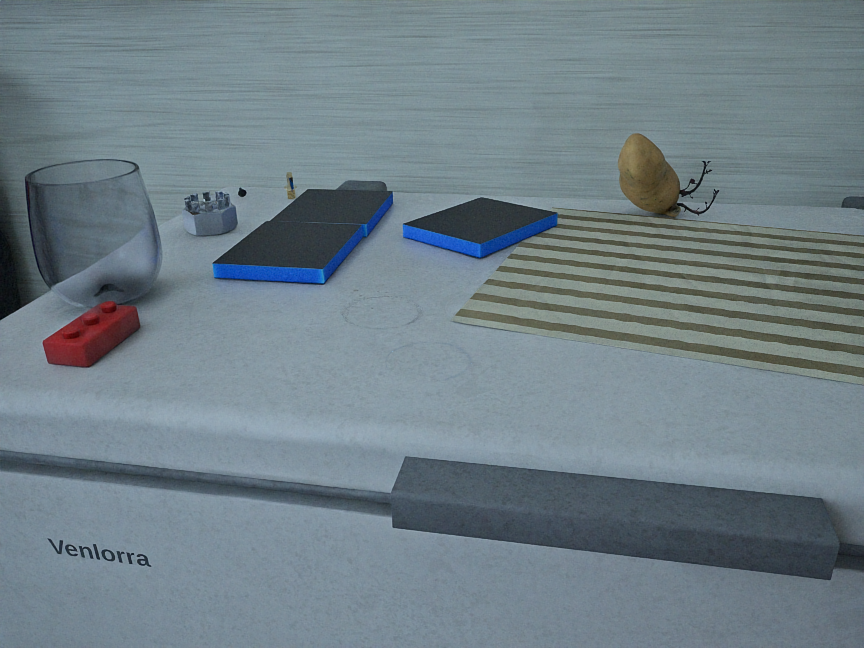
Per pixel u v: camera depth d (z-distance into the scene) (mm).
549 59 883
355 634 503
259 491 479
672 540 376
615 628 457
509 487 401
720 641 445
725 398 451
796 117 858
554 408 445
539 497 393
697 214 773
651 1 837
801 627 429
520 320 555
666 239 712
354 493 447
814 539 361
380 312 575
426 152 959
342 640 508
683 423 428
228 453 453
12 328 561
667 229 739
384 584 479
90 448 474
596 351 510
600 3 848
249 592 506
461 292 607
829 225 743
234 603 514
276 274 631
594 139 912
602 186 933
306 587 494
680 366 488
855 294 586
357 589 485
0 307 1115
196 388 475
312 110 965
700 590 432
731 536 368
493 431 425
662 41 852
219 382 481
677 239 711
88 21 973
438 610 479
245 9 928
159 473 471
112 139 1037
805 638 432
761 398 451
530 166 940
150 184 1055
